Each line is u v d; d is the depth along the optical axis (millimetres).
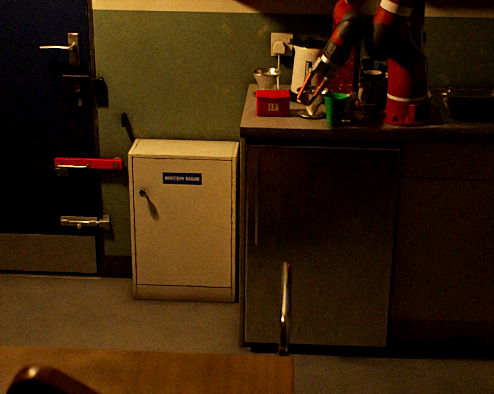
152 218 3898
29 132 4002
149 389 1855
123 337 3743
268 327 3602
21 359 1953
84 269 4228
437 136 3285
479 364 3591
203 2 3757
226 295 4011
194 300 4029
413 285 3547
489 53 3770
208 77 3870
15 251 4213
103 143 4002
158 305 3995
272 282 3531
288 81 3857
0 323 3837
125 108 3939
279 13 3757
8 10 3813
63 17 3811
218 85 3880
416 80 3322
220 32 3798
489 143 3284
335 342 3610
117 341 3714
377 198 3383
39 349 1991
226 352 3646
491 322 3658
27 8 3805
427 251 3492
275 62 3831
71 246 4189
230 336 3760
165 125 3957
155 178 3831
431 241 3476
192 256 3952
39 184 4088
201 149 3858
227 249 3931
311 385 3439
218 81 3874
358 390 3413
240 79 3865
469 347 3702
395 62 3329
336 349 3678
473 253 3485
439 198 3412
